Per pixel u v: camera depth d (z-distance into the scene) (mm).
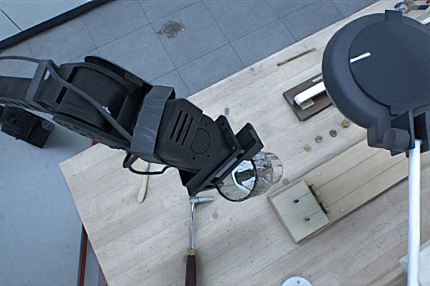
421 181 784
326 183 752
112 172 790
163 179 785
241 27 1925
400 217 758
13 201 947
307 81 849
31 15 1716
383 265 725
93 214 759
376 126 360
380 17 400
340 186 750
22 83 360
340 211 733
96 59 291
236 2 1981
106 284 1294
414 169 318
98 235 745
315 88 797
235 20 1940
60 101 282
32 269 890
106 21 1939
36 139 956
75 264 895
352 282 714
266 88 860
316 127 826
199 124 292
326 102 830
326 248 736
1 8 1589
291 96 835
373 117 362
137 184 781
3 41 1836
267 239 743
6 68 1841
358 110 367
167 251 734
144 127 263
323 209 725
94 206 765
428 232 747
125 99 309
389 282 673
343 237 744
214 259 729
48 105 310
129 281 715
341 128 826
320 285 712
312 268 723
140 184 781
